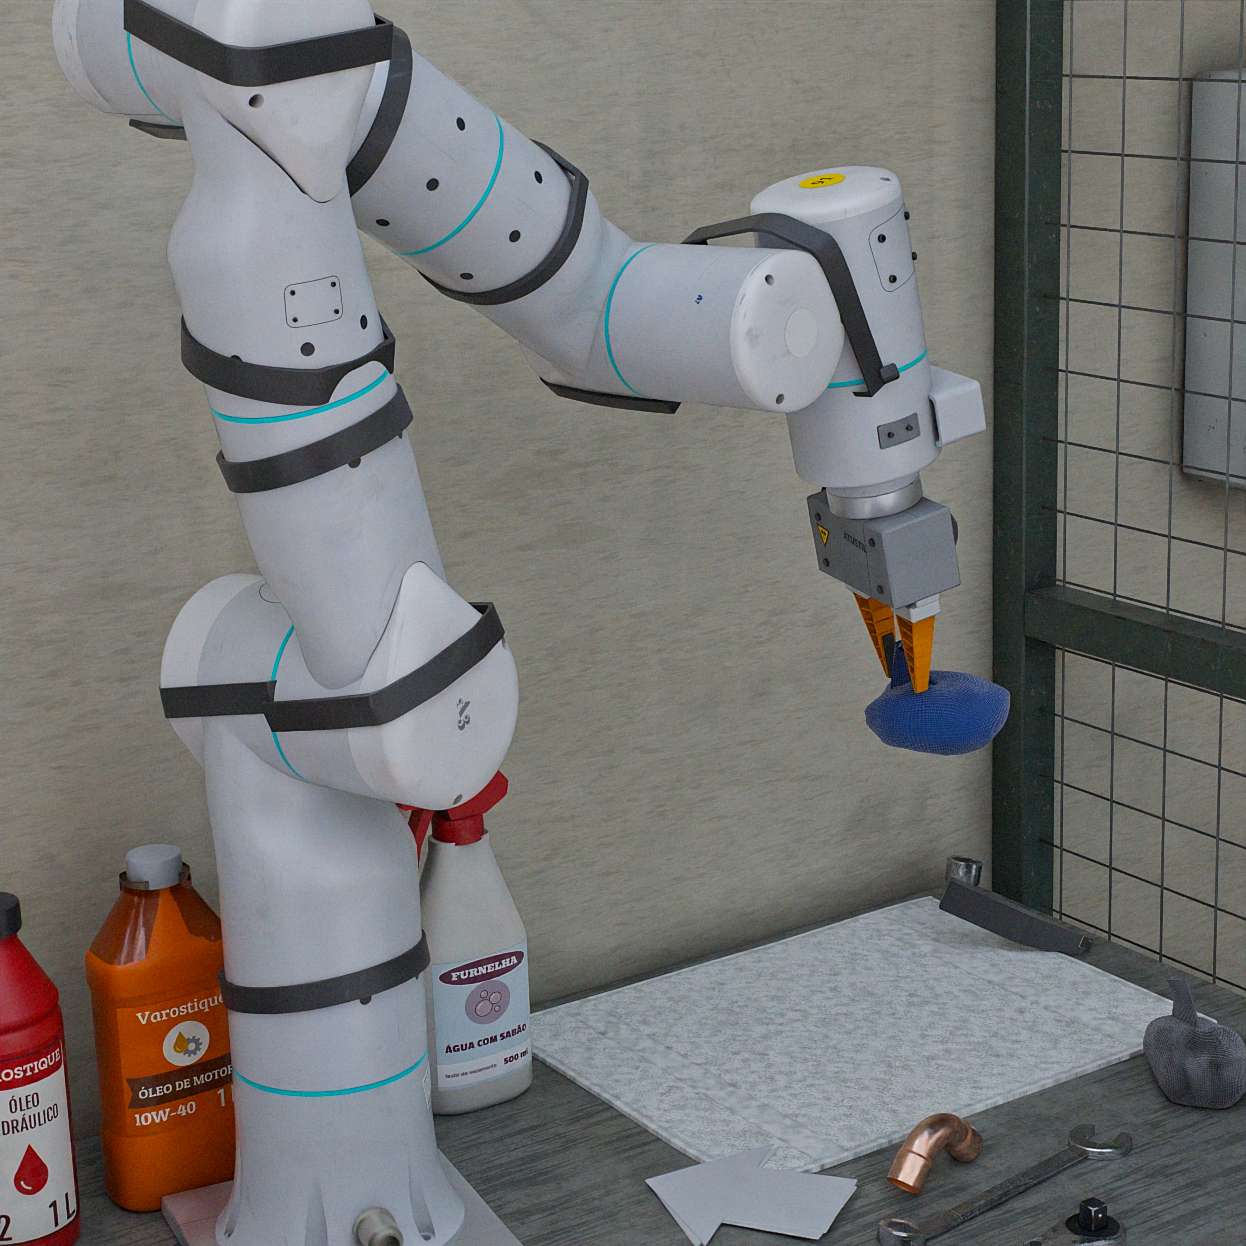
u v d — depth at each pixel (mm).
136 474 1768
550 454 1954
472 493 1922
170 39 1328
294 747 1511
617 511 1999
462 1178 1724
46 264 1704
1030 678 2228
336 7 1333
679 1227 1677
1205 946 2485
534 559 1965
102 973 1678
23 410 1714
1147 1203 1689
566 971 2059
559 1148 1791
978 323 2169
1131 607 2139
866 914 2185
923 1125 1714
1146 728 2380
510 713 1533
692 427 2024
